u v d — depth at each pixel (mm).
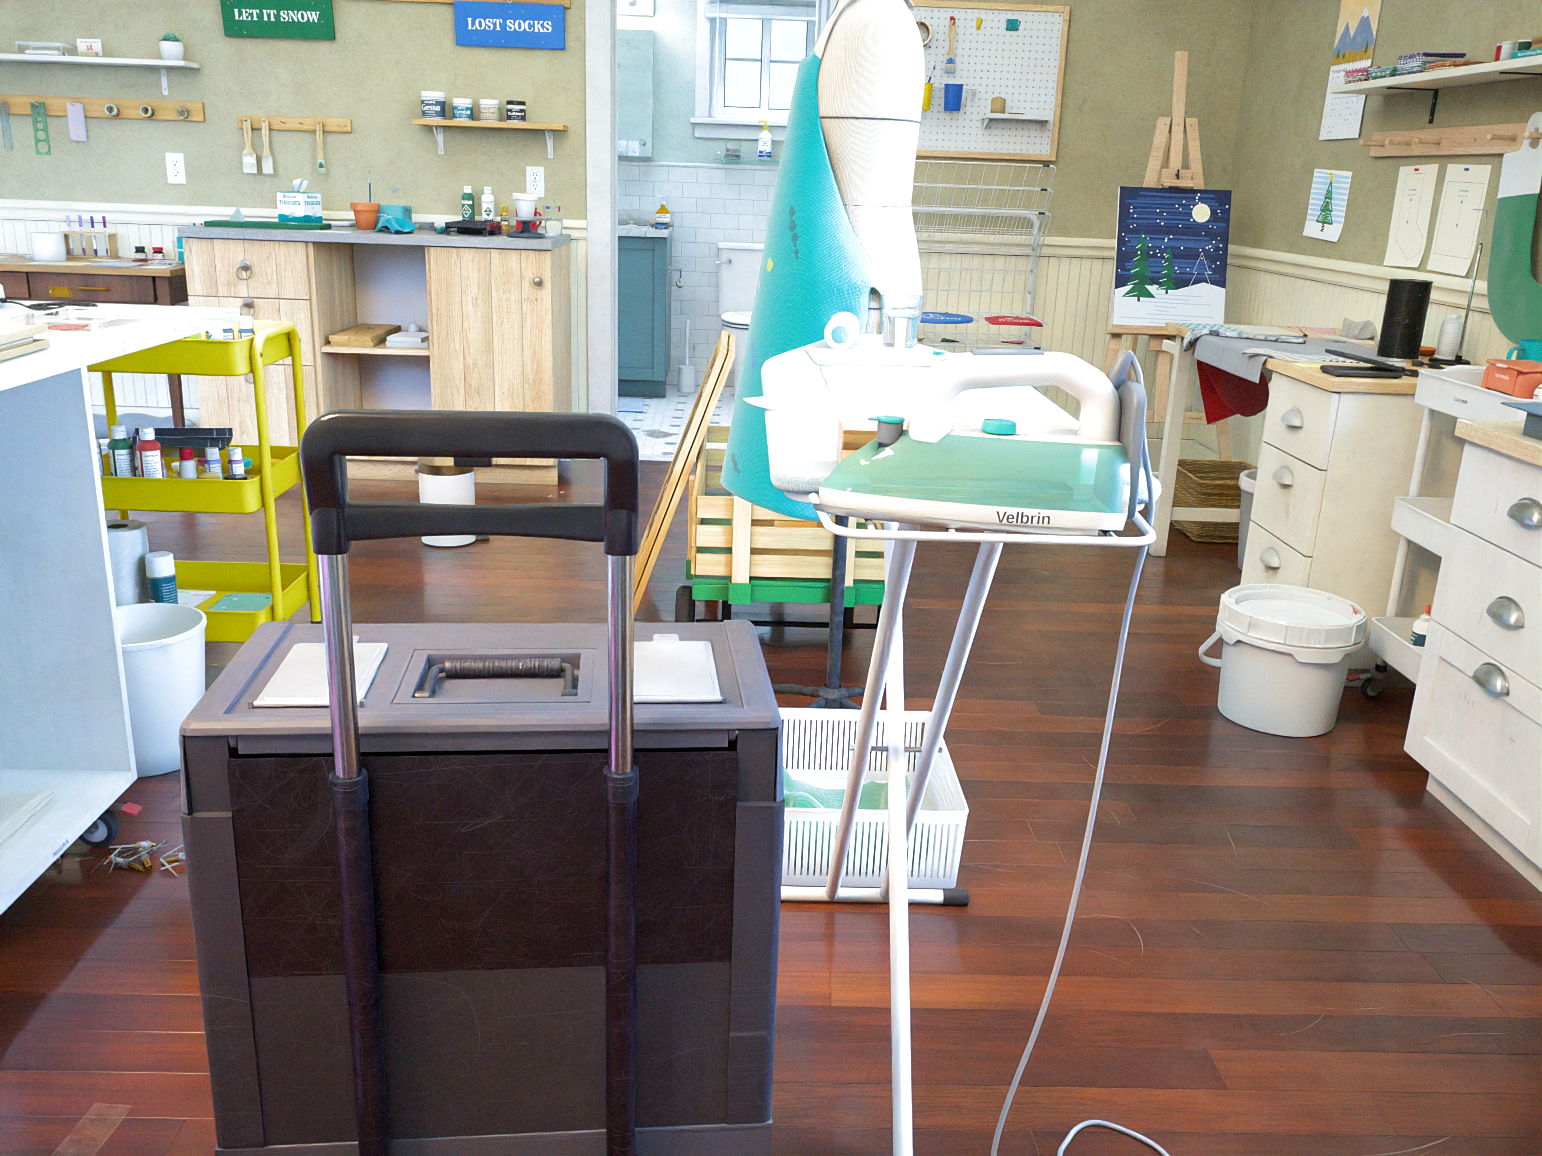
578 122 4935
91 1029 1757
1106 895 2184
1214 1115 1673
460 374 4670
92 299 4608
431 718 1008
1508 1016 1900
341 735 966
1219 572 4063
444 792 1018
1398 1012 1899
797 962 1966
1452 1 3491
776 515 2923
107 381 2898
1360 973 1991
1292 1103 1701
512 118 4817
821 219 2332
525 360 4659
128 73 4849
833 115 2290
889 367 1891
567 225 5022
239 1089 1077
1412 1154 1618
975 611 1424
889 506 1124
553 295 4630
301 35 4798
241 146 4935
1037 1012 1868
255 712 1017
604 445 905
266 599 3042
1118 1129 1637
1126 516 1101
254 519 4250
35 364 1803
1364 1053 1806
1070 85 4933
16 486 2071
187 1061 1702
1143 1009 1884
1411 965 2017
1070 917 1284
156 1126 1586
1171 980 1956
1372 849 2372
